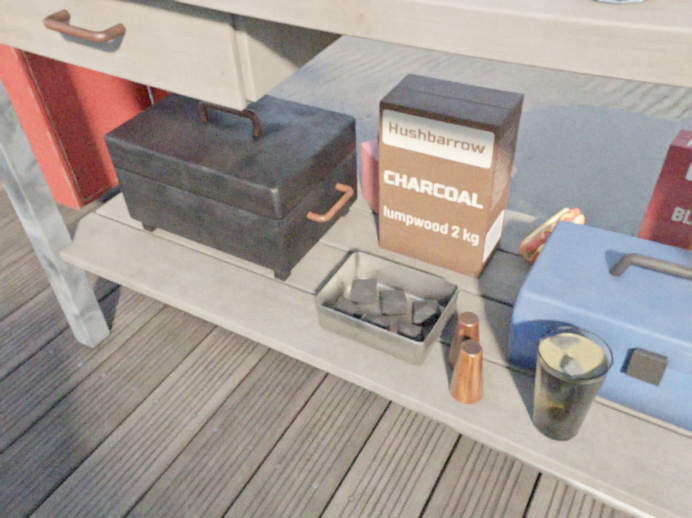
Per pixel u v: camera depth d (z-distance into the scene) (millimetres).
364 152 1282
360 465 1184
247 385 1335
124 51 821
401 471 1171
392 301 1078
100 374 1381
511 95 1027
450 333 1063
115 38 816
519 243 1228
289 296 1149
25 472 1218
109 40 785
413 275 1101
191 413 1292
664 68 482
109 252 1268
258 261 1158
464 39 543
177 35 759
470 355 902
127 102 1582
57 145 1450
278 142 1135
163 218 1233
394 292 1090
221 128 1182
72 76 1434
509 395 964
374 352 1039
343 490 1149
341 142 1168
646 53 482
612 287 909
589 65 506
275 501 1142
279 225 1073
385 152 1095
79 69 1444
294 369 1361
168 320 1491
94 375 1380
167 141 1154
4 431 1290
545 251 974
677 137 978
